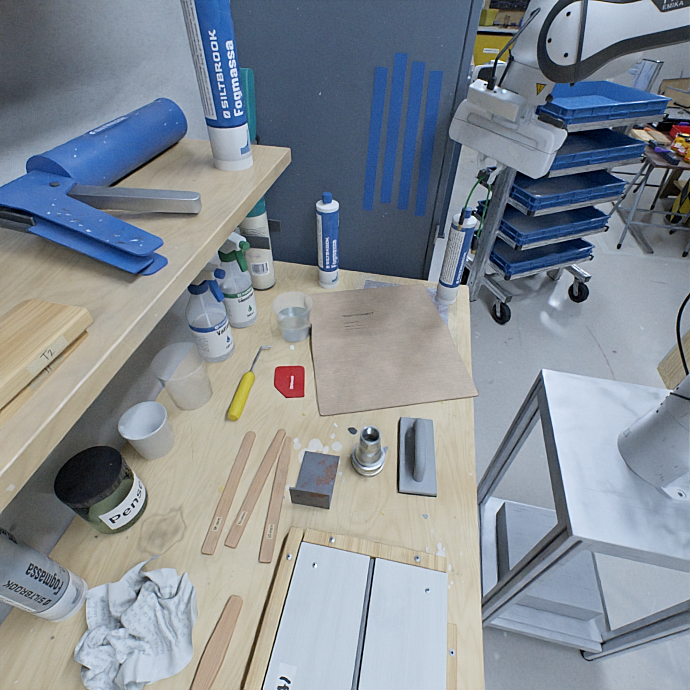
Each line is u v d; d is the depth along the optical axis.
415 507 0.605
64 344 0.259
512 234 2.012
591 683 1.154
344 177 0.940
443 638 0.467
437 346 0.850
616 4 0.453
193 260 0.366
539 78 0.609
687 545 0.662
